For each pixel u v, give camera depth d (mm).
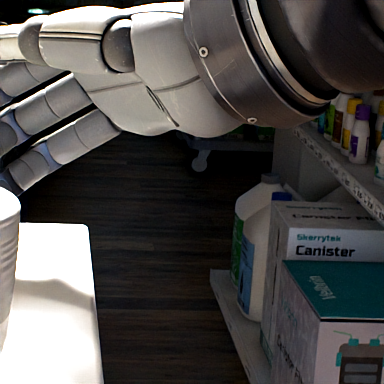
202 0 365
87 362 372
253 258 2509
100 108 454
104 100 447
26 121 462
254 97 366
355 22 349
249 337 2452
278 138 3090
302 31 349
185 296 3053
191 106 393
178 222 3747
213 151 4850
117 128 459
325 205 2339
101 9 411
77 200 3931
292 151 2911
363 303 1934
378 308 1914
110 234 3564
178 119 407
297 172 2846
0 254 313
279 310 2153
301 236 2167
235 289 2748
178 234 3613
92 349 383
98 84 441
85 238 506
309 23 346
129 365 2583
